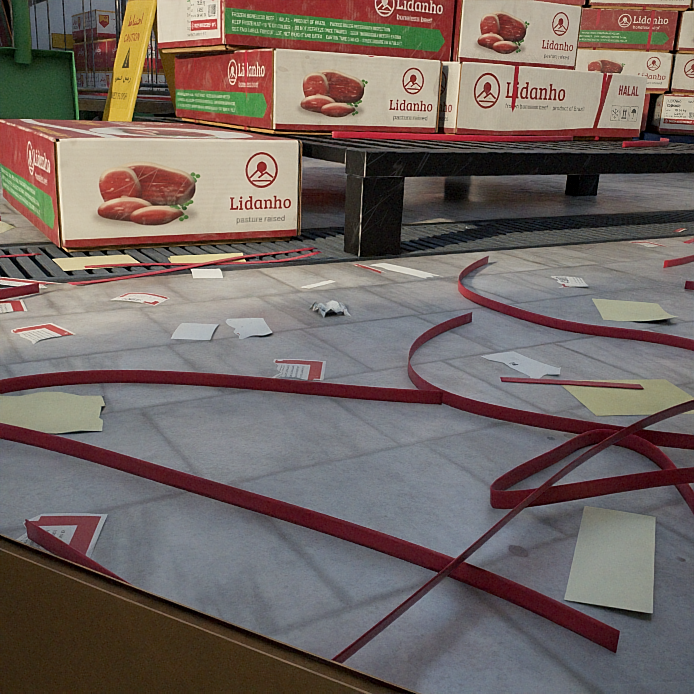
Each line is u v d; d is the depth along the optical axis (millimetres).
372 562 439
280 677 126
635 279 1199
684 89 3309
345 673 124
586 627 382
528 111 1832
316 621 388
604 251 1421
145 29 2352
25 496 492
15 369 708
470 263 1262
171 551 441
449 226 1630
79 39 5042
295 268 1169
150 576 417
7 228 1371
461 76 1710
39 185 1281
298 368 742
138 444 571
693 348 852
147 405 641
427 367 763
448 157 1298
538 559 449
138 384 686
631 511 507
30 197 1368
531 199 2150
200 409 638
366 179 1236
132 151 1202
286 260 1205
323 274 1138
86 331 826
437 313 958
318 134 1628
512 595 407
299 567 431
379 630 357
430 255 1313
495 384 725
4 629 158
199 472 533
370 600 406
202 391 676
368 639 351
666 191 2525
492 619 395
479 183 2510
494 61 2008
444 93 1759
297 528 470
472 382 728
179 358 756
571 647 377
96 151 1176
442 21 1913
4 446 558
